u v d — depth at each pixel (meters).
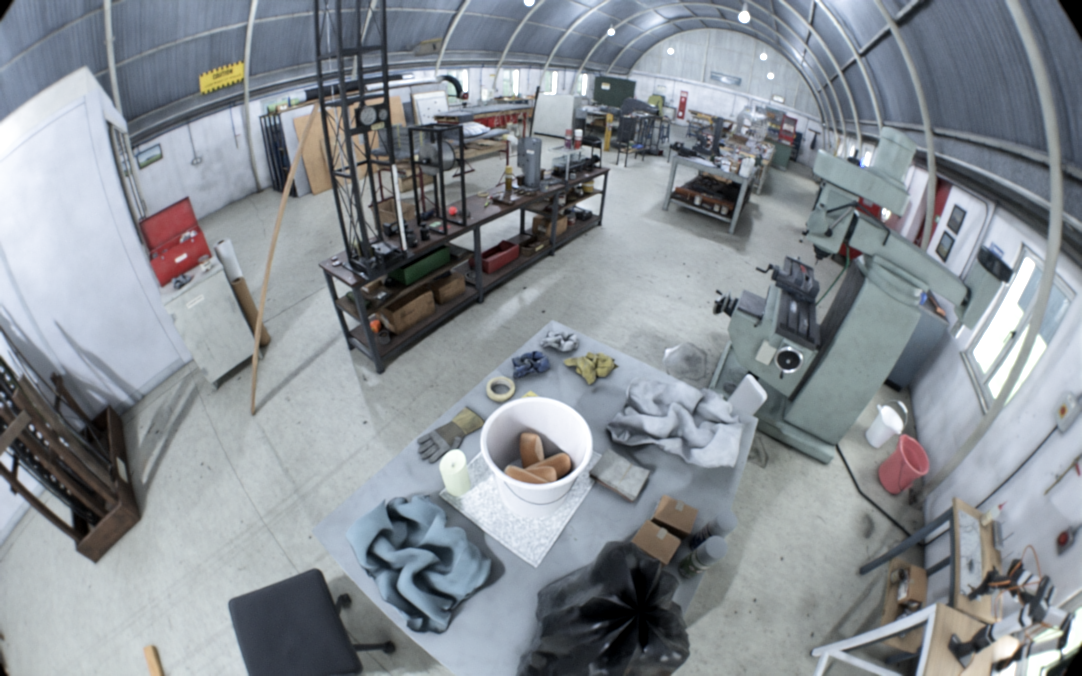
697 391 1.296
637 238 4.241
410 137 2.097
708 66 12.806
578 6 8.238
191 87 3.367
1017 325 1.023
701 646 1.207
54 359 1.114
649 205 5.210
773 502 1.764
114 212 1.351
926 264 1.180
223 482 1.638
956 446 1.429
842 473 1.862
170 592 1.028
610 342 2.783
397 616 0.752
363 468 1.874
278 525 1.528
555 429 1.058
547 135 9.141
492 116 6.506
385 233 2.396
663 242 4.217
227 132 4.776
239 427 1.954
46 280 0.943
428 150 2.116
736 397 2.039
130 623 0.753
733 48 11.606
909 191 3.300
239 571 1.275
